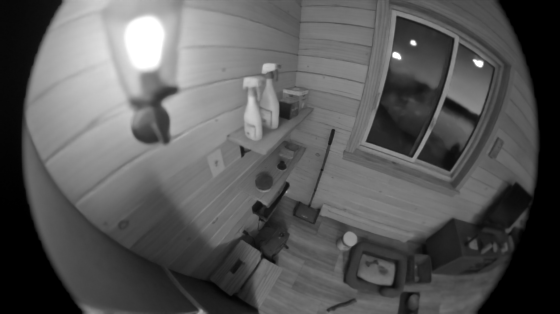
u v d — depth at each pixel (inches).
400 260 32.52
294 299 29.74
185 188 16.47
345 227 53.24
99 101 5.36
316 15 26.74
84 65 3.15
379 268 33.22
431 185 28.89
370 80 28.39
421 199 32.88
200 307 9.45
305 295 30.82
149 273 8.28
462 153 22.22
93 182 5.55
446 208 27.41
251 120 18.66
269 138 21.14
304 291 32.08
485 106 12.73
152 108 9.86
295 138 48.83
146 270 8.26
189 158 16.15
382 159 37.56
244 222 36.52
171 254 14.86
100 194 6.17
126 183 8.89
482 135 14.98
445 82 19.27
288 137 47.81
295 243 48.08
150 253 11.33
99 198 6.02
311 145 46.91
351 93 32.91
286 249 45.90
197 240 20.31
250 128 19.42
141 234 10.40
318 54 32.08
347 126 37.67
